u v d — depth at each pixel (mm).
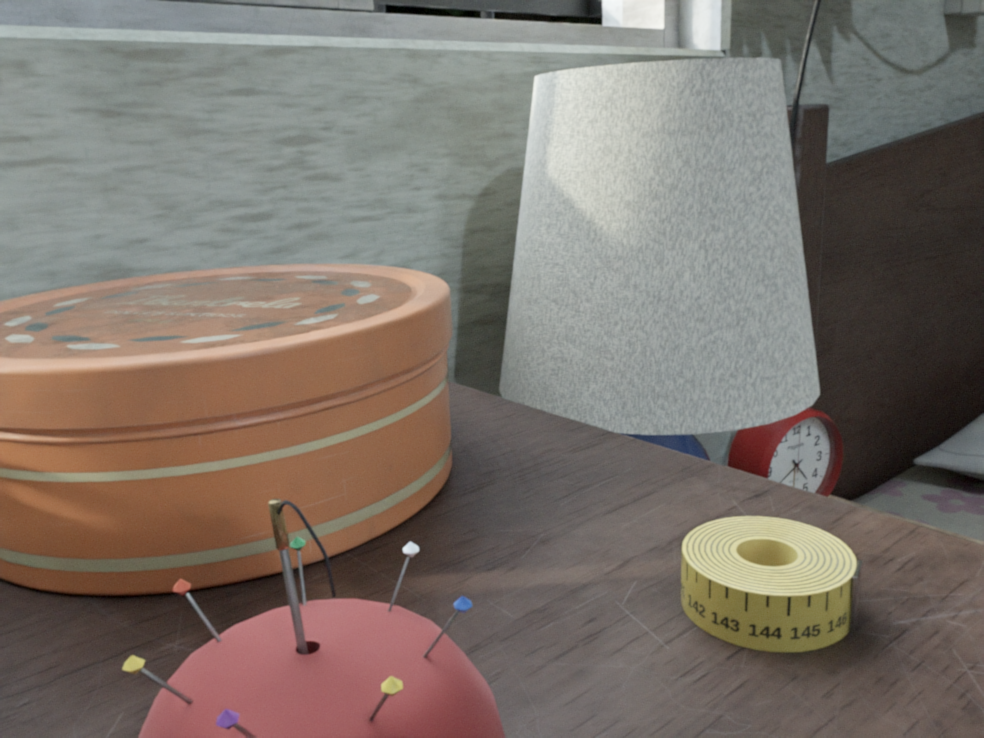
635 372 451
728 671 206
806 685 200
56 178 424
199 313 306
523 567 261
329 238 527
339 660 149
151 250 460
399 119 544
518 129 608
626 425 456
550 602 240
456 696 147
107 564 251
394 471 285
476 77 577
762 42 773
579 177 454
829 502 294
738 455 686
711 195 438
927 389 1028
